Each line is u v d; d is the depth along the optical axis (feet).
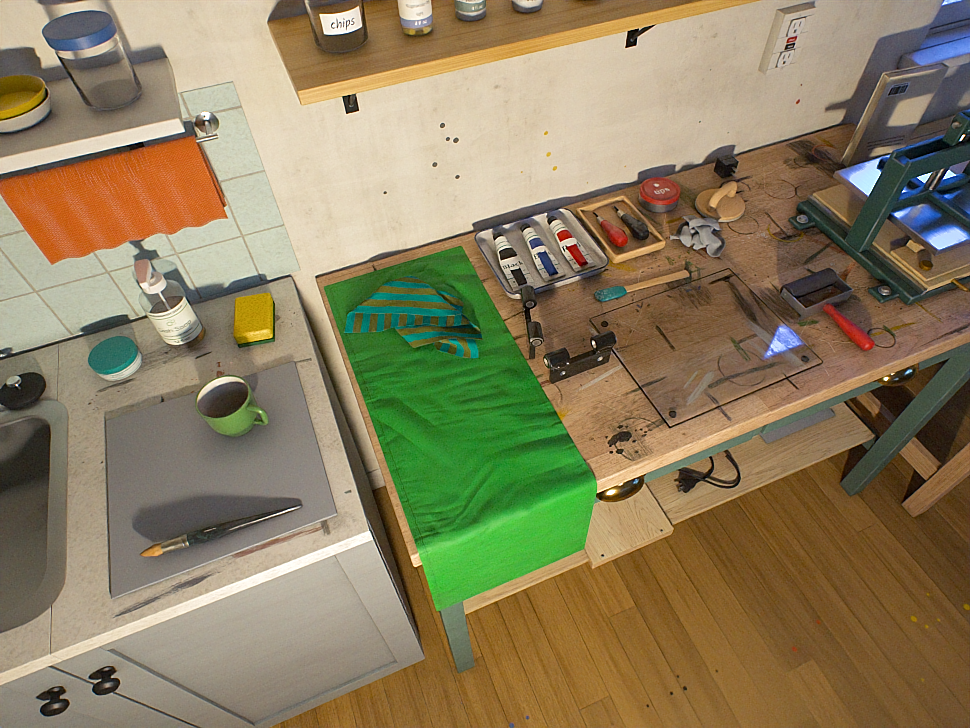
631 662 5.107
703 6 2.848
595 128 3.993
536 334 3.333
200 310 3.715
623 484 3.304
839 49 4.311
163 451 3.096
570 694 4.974
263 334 3.478
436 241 4.168
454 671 5.104
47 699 2.947
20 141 2.382
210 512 2.885
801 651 5.121
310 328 4.136
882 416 5.794
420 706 4.952
